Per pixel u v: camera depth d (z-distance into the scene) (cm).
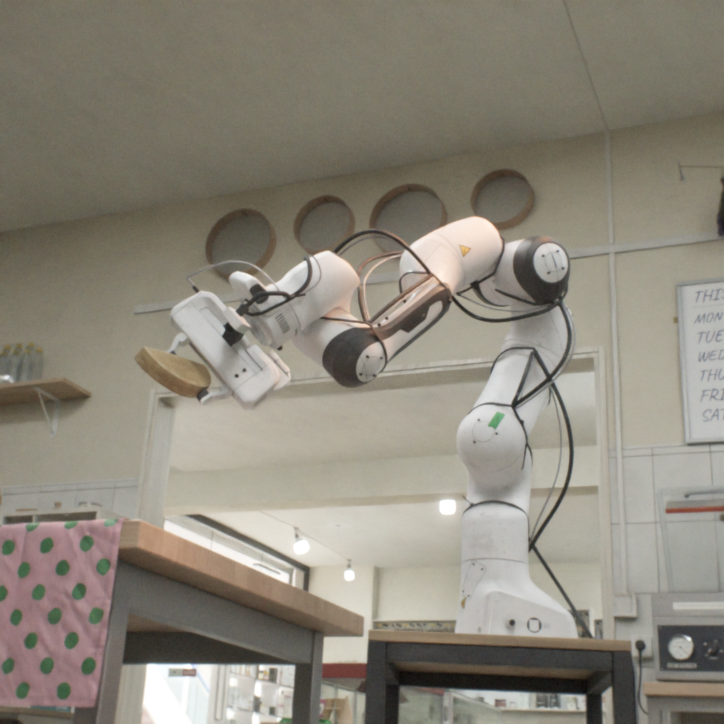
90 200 548.8
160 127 485.0
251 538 1258.6
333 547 1281.8
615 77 436.2
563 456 882.1
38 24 423.5
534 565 1308.7
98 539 148.0
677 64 426.9
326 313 178.2
